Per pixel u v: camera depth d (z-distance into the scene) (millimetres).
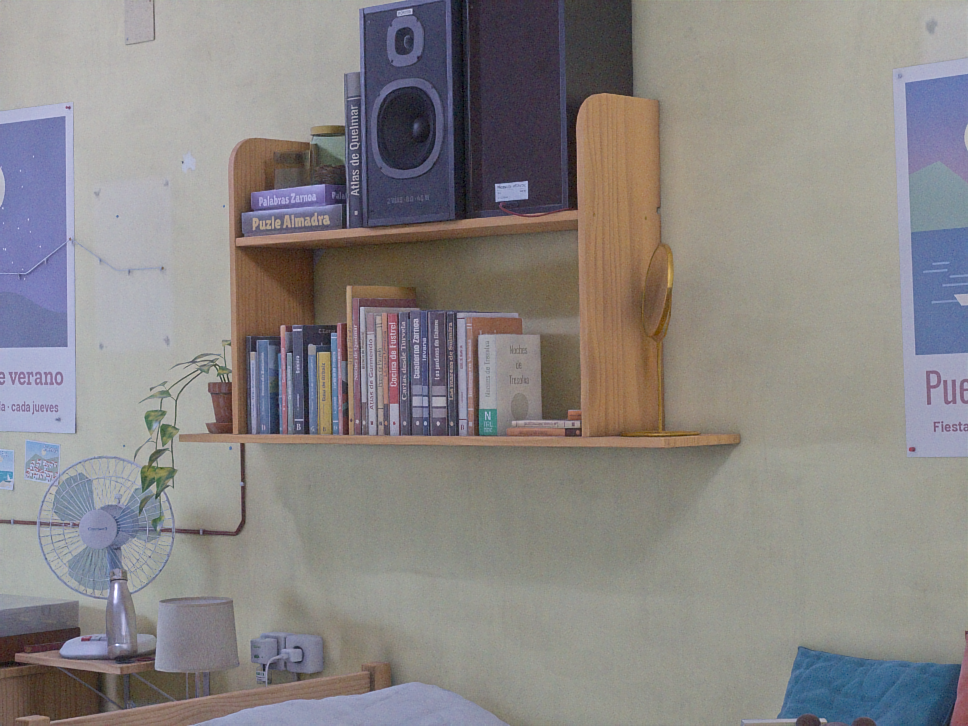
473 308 4622
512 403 4325
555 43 4179
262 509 5069
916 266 3907
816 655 4013
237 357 4770
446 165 4333
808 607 4068
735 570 4178
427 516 4718
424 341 4411
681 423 4260
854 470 3999
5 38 5715
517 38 4241
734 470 4177
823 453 4043
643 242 4244
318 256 4934
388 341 4485
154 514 5329
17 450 5698
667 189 4277
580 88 4194
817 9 4042
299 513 4986
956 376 3855
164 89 5289
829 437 4034
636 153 4232
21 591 5692
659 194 4285
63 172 5554
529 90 4223
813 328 4055
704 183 4218
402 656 4772
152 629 5339
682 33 4249
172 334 5278
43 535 5627
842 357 4013
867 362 3978
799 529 4080
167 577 5299
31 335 5651
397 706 4219
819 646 4053
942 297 3873
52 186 5585
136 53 5358
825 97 4032
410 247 4744
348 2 4864
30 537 5664
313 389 4633
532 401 4373
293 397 4685
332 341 4598
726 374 4188
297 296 4907
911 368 3916
